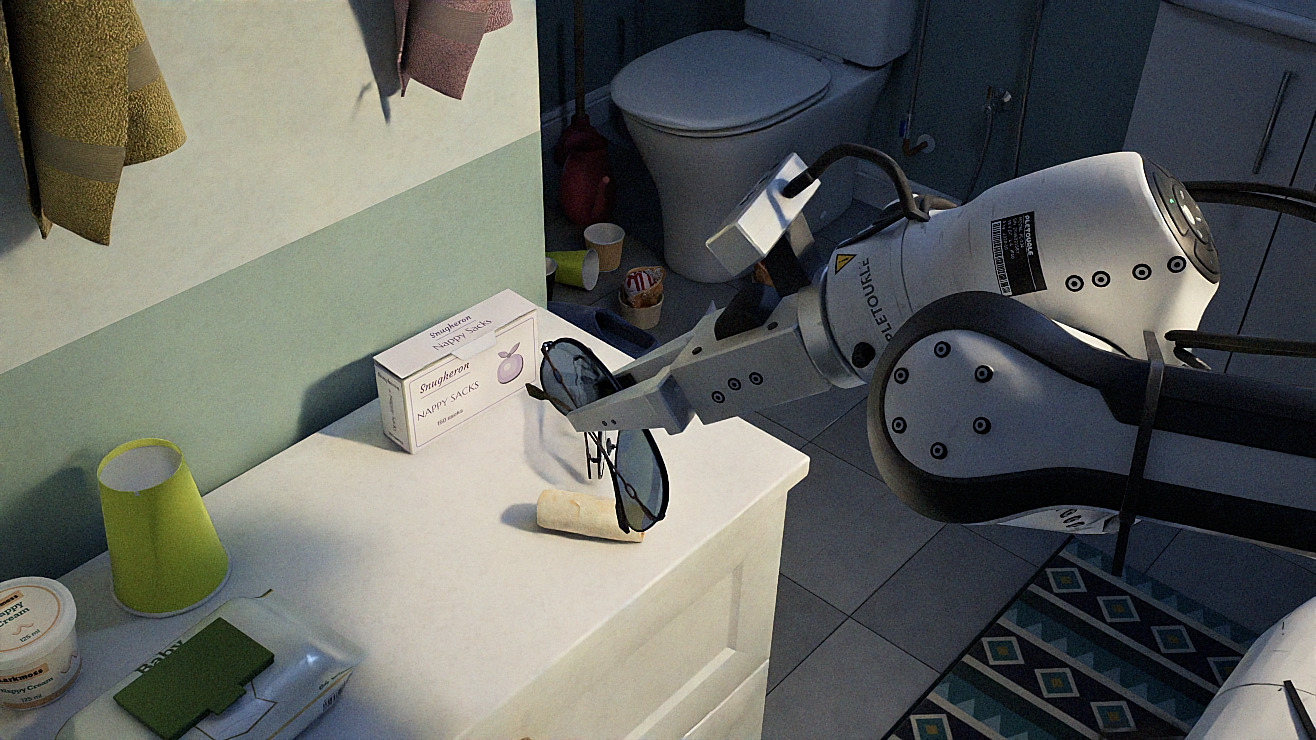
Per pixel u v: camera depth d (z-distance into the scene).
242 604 0.910
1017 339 0.530
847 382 0.714
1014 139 2.806
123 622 0.972
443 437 1.149
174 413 1.047
